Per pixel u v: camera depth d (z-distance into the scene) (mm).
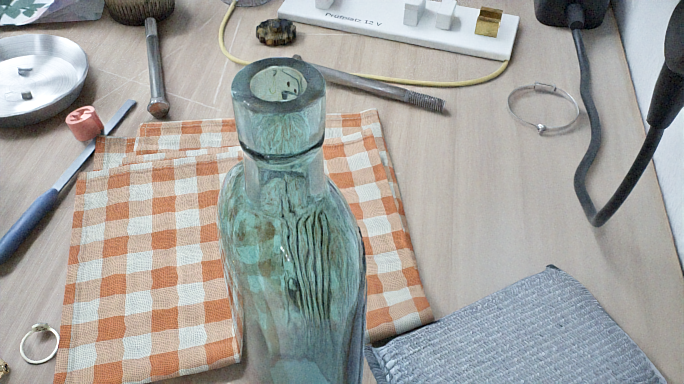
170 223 400
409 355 328
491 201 423
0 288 372
